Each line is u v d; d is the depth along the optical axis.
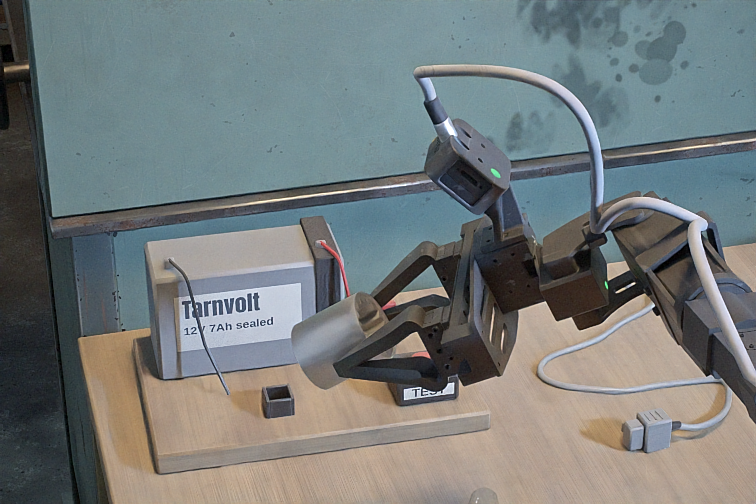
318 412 1.362
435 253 1.155
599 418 1.385
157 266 1.371
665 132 1.862
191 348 1.389
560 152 1.841
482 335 1.050
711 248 1.016
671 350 1.468
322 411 1.364
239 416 1.358
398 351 1.436
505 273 1.093
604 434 1.366
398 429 1.351
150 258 1.383
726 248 1.616
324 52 1.716
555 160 1.837
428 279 1.886
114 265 1.782
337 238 1.832
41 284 3.275
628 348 1.471
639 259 1.031
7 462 2.799
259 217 1.796
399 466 1.332
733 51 1.834
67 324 2.196
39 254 3.371
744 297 0.983
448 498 1.298
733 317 0.959
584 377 1.434
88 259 1.766
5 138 3.807
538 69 1.786
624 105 1.833
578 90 1.809
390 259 1.861
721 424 1.377
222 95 1.710
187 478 1.320
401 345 1.444
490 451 1.348
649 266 1.022
